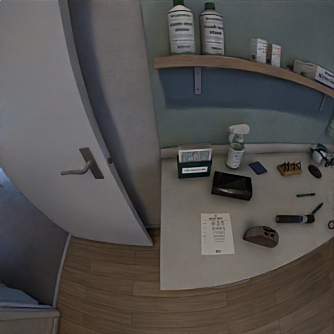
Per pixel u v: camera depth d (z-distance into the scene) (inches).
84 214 30.16
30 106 11.44
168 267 12.91
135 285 34.81
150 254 42.87
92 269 38.30
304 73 10.42
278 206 16.20
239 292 29.02
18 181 23.08
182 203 19.03
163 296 31.83
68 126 14.02
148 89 18.38
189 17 8.11
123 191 23.59
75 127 14.17
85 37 11.80
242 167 22.94
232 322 21.80
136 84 17.77
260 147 24.50
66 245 44.57
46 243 44.16
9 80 8.15
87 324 22.12
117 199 24.17
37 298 24.27
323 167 19.74
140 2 9.17
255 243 13.20
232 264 12.13
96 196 23.95
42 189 24.13
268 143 23.89
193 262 13.05
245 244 13.51
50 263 37.48
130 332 22.10
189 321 24.72
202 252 13.72
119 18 10.64
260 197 17.93
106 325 23.12
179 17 8.05
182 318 25.75
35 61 7.81
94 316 24.98
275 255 11.47
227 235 14.75
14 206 59.73
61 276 34.30
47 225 51.33
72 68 9.53
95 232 39.23
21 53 6.52
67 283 32.67
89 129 14.45
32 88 9.91
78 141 15.58
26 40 5.74
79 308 26.19
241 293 28.58
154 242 46.13
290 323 14.60
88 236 43.98
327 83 8.77
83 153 16.69
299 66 10.73
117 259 41.67
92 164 17.77
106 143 24.79
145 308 28.87
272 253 11.77
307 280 22.60
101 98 18.85
